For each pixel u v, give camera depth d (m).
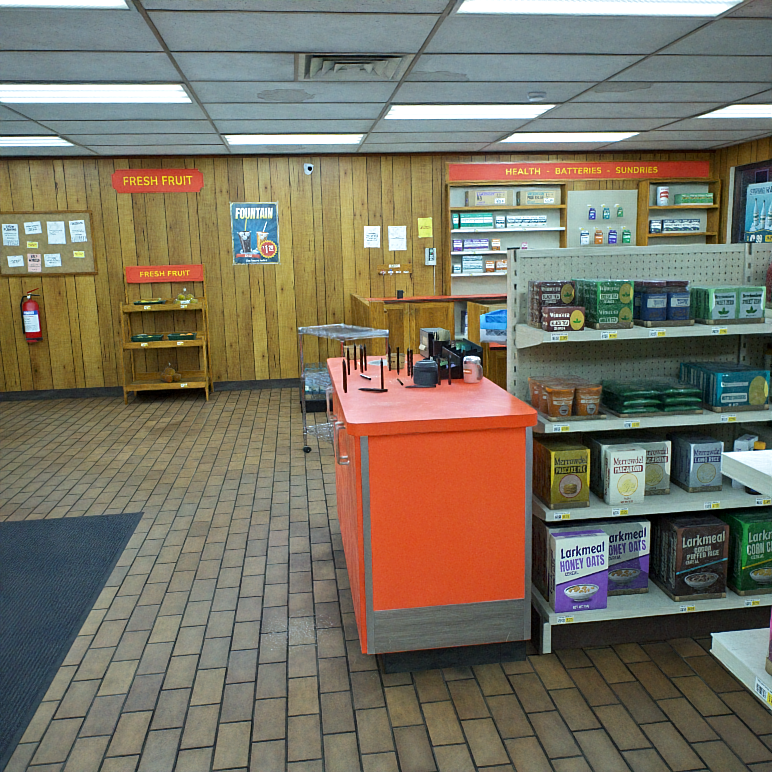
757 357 2.844
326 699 2.283
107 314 7.228
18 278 7.065
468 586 2.349
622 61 3.902
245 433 5.697
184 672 2.451
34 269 7.056
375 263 7.475
